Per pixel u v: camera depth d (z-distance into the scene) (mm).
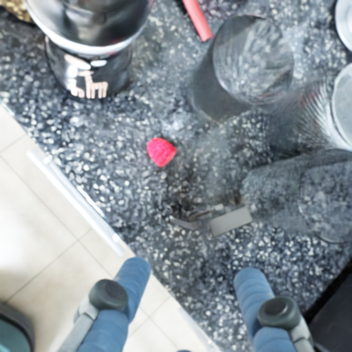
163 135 289
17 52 256
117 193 274
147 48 288
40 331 1008
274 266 318
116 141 276
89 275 1060
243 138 314
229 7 316
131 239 276
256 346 100
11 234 996
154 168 285
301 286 326
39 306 1010
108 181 272
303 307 326
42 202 1027
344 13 352
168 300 1137
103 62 194
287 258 323
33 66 259
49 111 261
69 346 85
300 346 93
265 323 104
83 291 1052
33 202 1019
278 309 106
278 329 101
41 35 262
